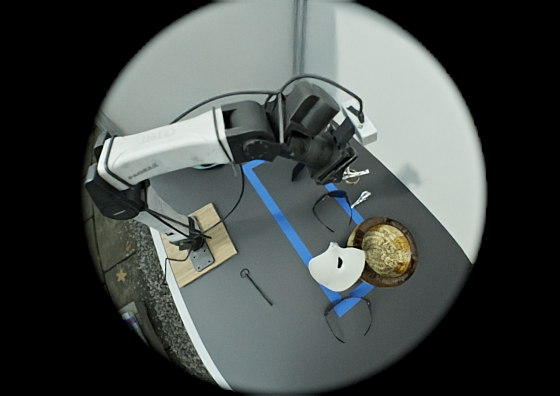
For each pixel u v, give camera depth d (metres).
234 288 0.557
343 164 0.331
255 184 0.732
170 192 0.723
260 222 0.658
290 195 0.706
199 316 0.517
